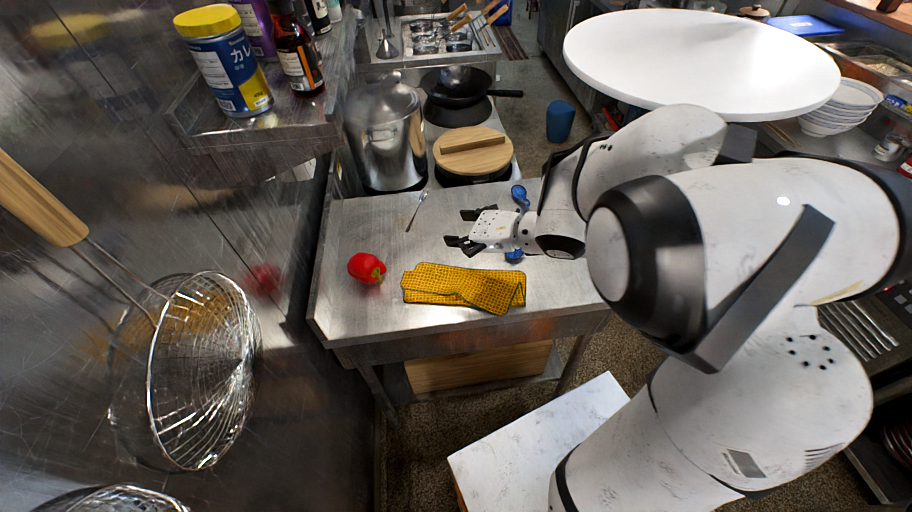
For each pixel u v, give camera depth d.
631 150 0.322
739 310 0.220
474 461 0.756
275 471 0.622
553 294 0.926
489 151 1.393
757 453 0.239
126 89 0.406
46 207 0.274
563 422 0.801
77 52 0.352
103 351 0.341
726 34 1.211
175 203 0.461
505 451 0.767
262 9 0.572
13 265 0.277
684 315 0.230
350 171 1.372
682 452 0.290
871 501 1.288
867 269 0.231
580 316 0.954
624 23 1.297
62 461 0.294
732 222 0.220
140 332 0.384
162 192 0.441
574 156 0.551
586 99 2.771
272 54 0.616
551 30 3.288
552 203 0.633
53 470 0.287
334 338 0.860
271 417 0.631
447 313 0.897
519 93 1.560
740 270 0.220
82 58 0.357
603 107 2.683
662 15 1.340
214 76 0.463
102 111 0.372
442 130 1.689
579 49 1.160
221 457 0.476
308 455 0.762
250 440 0.559
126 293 0.346
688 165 0.291
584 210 0.426
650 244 0.222
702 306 0.225
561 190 0.629
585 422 0.800
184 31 0.426
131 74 0.416
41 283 0.295
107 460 0.331
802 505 1.285
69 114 0.336
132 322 0.376
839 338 1.215
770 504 1.289
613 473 0.378
